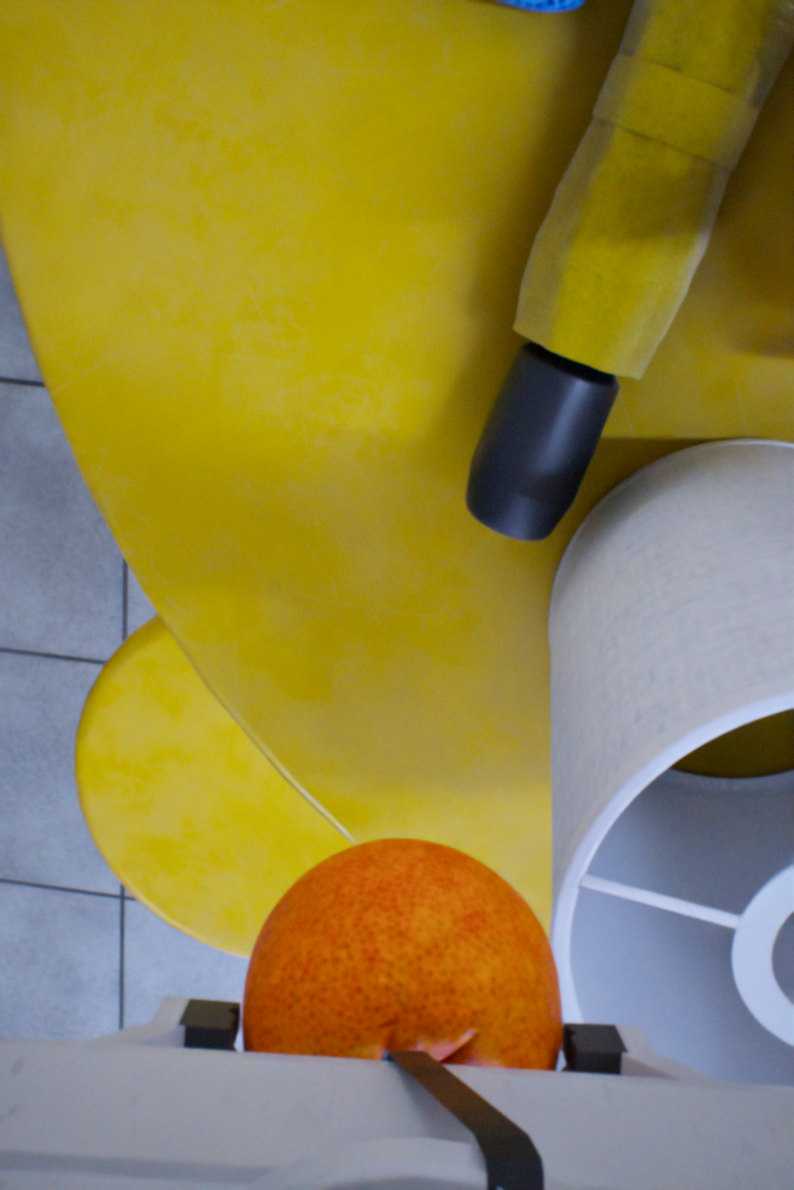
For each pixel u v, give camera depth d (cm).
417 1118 17.4
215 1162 15.9
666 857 46.2
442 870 23.5
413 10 43.4
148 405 49.4
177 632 52.7
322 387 48.4
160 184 46.4
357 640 51.9
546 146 44.5
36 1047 18.9
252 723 53.8
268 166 45.7
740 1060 37.1
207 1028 22.7
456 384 47.8
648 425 47.5
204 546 51.2
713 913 30.3
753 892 45.2
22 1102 17.1
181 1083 18.0
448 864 23.8
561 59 43.5
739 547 36.9
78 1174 15.8
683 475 44.9
